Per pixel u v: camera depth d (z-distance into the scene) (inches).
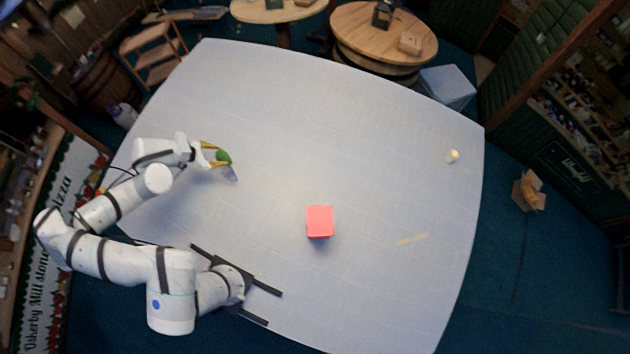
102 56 55.47
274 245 32.68
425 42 43.73
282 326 28.70
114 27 95.00
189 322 15.30
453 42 97.21
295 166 36.58
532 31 38.03
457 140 37.71
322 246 32.49
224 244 32.79
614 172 34.49
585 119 39.98
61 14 53.54
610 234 51.21
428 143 37.52
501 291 57.27
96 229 17.81
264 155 37.34
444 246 31.61
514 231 64.39
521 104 51.28
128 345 53.15
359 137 38.03
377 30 44.66
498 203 68.59
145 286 62.13
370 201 34.45
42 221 10.67
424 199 34.25
